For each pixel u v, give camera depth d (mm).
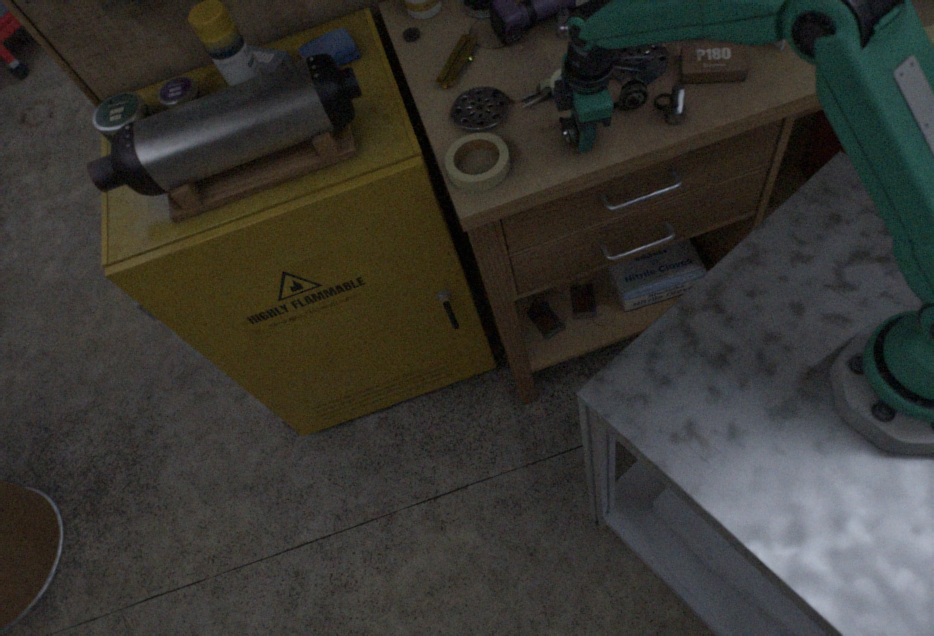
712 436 879
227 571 1752
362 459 1839
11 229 2560
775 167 1238
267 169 1155
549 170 1063
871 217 995
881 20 548
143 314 2235
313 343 1484
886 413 801
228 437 1948
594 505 1487
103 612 1758
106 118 1257
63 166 2690
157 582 1772
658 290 1626
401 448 1835
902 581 760
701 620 1406
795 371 901
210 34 1095
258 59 1297
